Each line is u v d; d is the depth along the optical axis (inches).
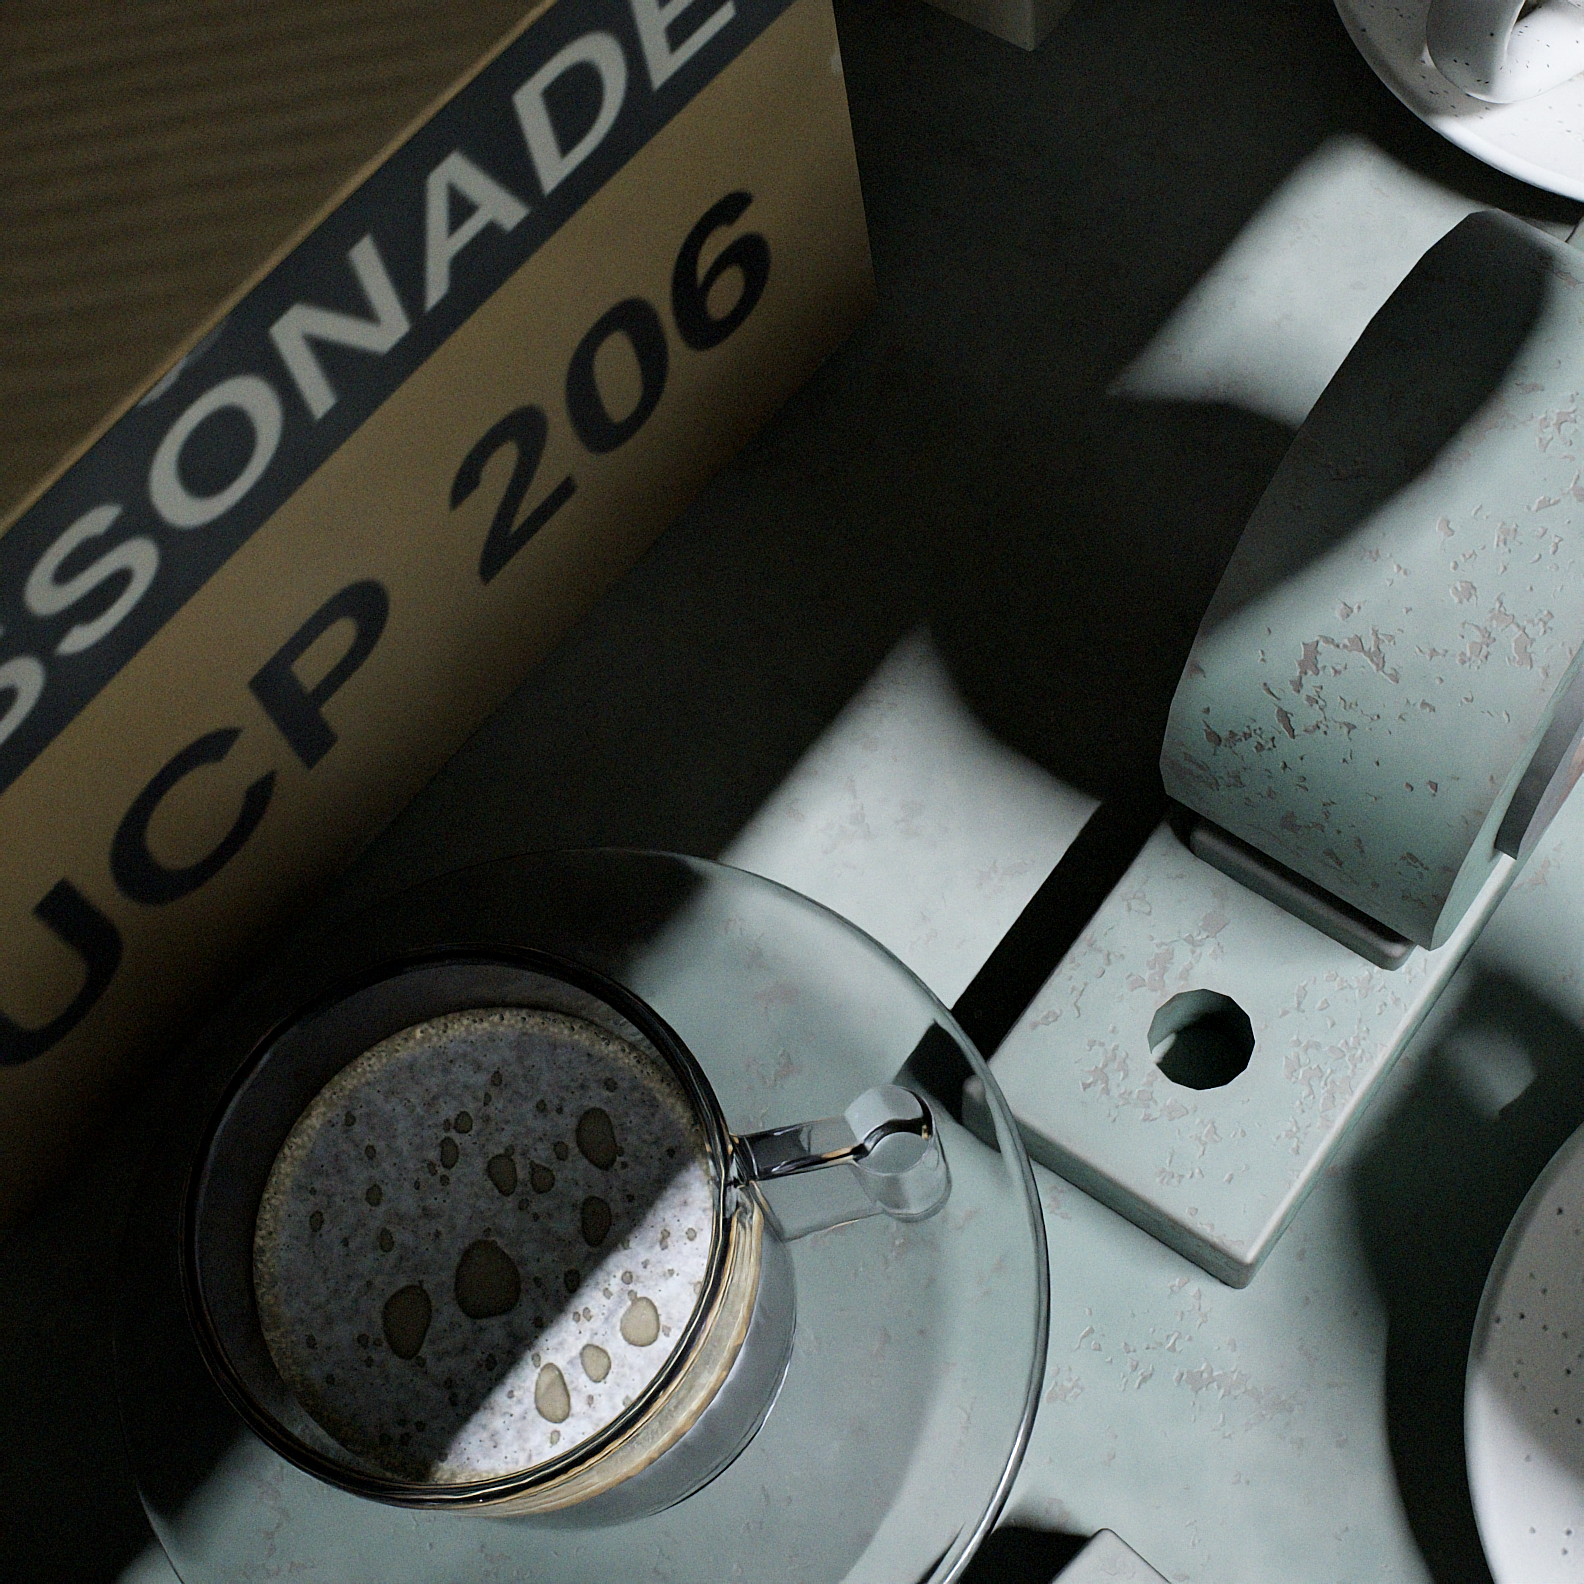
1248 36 15.31
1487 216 11.09
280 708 12.04
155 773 11.48
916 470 14.25
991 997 12.89
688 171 12.11
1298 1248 12.16
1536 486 10.07
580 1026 10.89
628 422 13.14
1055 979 12.23
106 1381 12.53
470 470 12.16
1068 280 14.68
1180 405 14.24
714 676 13.84
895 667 13.74
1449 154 14.78
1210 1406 11.89
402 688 12.88
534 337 11.90
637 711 13.80
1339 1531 11.57
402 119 10.21
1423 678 10.26
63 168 10.33
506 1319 10.48
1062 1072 12.03
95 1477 12.33
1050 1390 12.01
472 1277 10.60
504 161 10.84
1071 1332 12.12
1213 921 12.26
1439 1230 12.12
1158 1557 11.62
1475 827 10.39
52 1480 12.34
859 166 15.20
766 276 13.39
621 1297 10.45
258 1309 10.62
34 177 10.33
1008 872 13.16
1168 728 11.21
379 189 10.25
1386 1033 11.92
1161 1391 11.95
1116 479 14.08
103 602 10.40
